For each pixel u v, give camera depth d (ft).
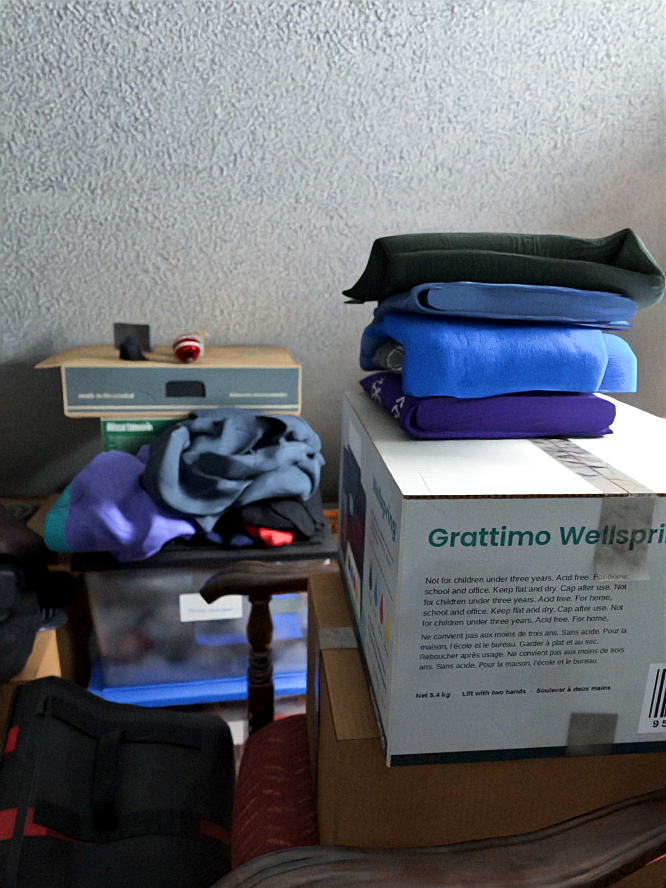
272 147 4.449
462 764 2.258
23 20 3.606
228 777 3.501
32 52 3.755
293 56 3.937
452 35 3.932
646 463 2.156
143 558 3.888
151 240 5.022
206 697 4.400
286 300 5.758
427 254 2.233
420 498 1.804
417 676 1.959
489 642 1.952
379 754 2.204
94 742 3.386
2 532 4.175
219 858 3.202
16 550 4.014
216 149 4.416
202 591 3.458
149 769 3.356
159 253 5.141
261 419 4.363
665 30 4.046
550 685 2.017
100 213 4.758
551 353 2.153
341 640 2.731
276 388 5.006
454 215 5.136
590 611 1.958
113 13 3.626
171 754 3.440
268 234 5.097
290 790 3.026
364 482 2.495
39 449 7.415
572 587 1.929
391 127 4.417
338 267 5.483
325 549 4.285
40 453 7.491
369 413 2.745
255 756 3.325
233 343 6.184
